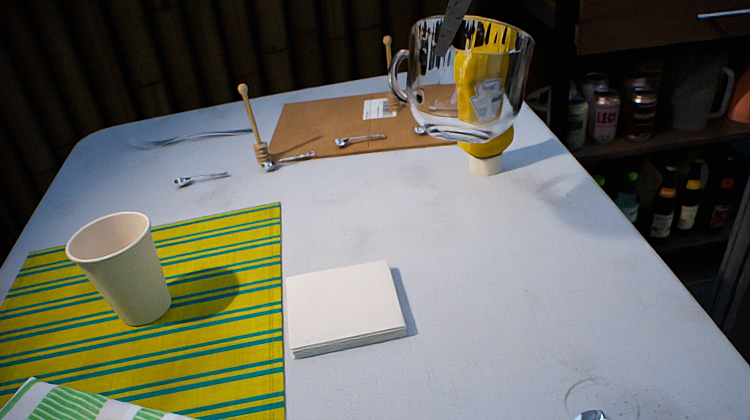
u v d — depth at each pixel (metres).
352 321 0.510
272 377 0.485
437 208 0.655
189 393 0.480
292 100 0.949
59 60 1.352
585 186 0.662
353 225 0.646
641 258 0.557
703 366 0.451
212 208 0.709
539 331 0.497
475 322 0.513
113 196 0.765
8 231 1.629
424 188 0.691
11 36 1.295
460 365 0.478
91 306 0.583
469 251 0.590
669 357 0.461
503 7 1.400
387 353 0.496
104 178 0.810
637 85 1.306
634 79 1.304
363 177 0.726
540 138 0.761
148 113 1.488
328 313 0.521
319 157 0.776
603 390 0.444
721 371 0.445
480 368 0.473
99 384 0.498
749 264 0.948
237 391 0.477
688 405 0.425
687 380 0.442
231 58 1.446
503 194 0.665
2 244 1.686
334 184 0.720
